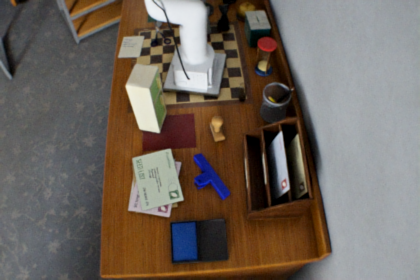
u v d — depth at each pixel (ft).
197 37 3.118
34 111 6.599
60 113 6.547
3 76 7.113
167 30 4.085
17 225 5.508
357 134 2.089
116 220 3.019
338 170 2.469
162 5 2.898
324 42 2.464
